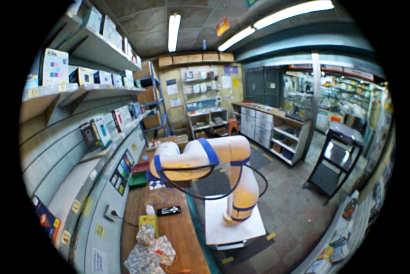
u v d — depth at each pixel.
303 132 1.321
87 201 0.244
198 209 1.271
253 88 5.451
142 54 1.672
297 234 0.586
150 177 0.882
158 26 0.889
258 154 2.196
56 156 0.127
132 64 0.861
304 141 1.475
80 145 0.319
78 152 0.293
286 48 1.123
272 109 2.110
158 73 2.217
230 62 2.553
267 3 0.425
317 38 0.491
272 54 1.623
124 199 0.612
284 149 1.753
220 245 0.773
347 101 1.867
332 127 0.724
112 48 0.384
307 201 0.915
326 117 2.102
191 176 0.253
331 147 0.901
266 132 2.104
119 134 0.563
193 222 0.565
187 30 1.205
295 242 0.508
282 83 3.538
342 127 0.660
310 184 1.135
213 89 2.680
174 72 2.368
